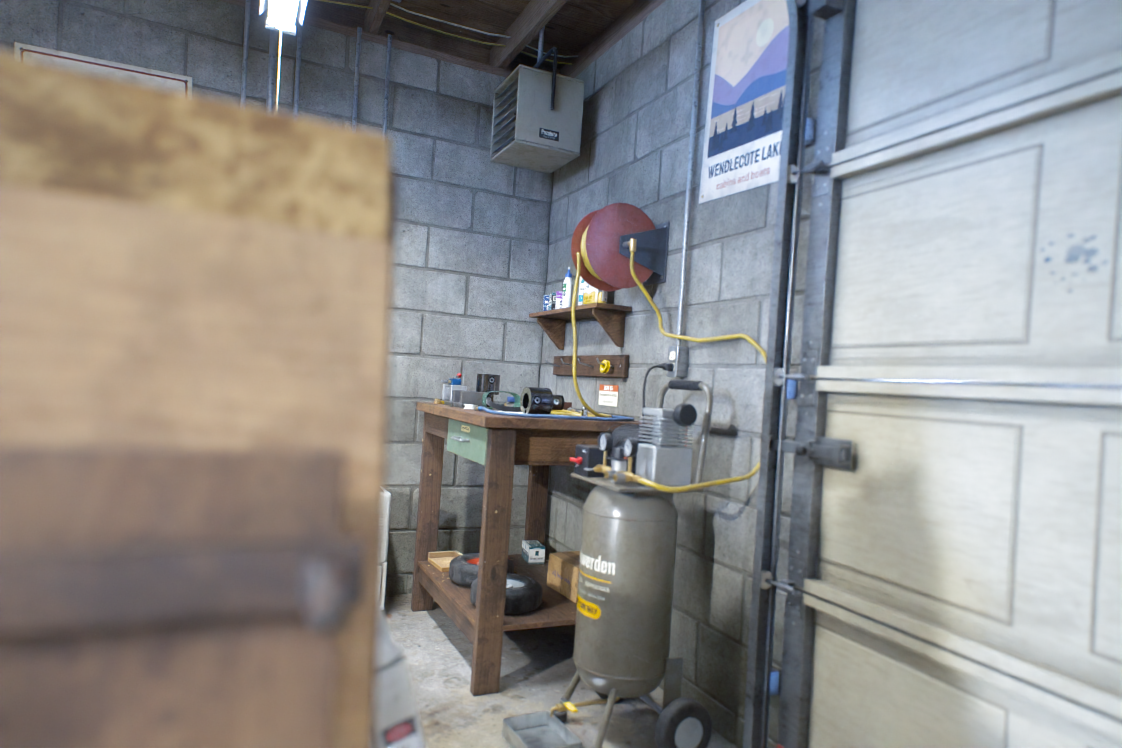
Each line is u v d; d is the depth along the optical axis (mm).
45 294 547
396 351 3271
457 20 3314
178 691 502
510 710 2220
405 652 2625
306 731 531
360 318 644
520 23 3198
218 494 532
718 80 2356
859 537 1701
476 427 2423
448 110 3347
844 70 1812
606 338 2958
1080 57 1332
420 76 3289
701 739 1984
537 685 2413
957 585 1474
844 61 1811
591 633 2020
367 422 636
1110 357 1252
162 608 489
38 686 471
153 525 512
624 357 2770
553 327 3304
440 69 3329
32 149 570
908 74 1661
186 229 592
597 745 1949
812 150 1953
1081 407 1288
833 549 1770
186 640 509
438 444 3099
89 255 562
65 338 549
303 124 661
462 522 3423
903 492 1599
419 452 3327
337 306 636
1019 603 1365
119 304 566
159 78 2856
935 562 1520
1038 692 1294
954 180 1536
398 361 3276
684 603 2356
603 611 1998
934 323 1556
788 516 1954
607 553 1998
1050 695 1276
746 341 2150
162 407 570
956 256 1520
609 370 2873
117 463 509
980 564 1433
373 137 687
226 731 510
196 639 511
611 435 2096
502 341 3487
